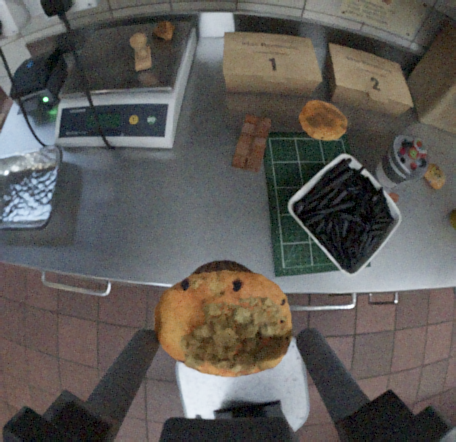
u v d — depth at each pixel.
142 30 0.526
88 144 0.531
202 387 1.023
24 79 0.489
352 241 0.453
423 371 1.278
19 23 0.240
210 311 0.145
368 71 0.546
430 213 0.543
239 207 0.529
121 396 0.099
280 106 0.584
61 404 0.072
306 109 0.559
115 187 0.530
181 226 0.517
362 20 0.520
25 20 0.251
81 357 1.255
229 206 0.529
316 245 0.514
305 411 1.004
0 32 0.224
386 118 0.595
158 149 0.551
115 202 0.523
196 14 0.551
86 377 1.229
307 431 1.201
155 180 0.536
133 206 0.523
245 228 0.521
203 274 0.155
